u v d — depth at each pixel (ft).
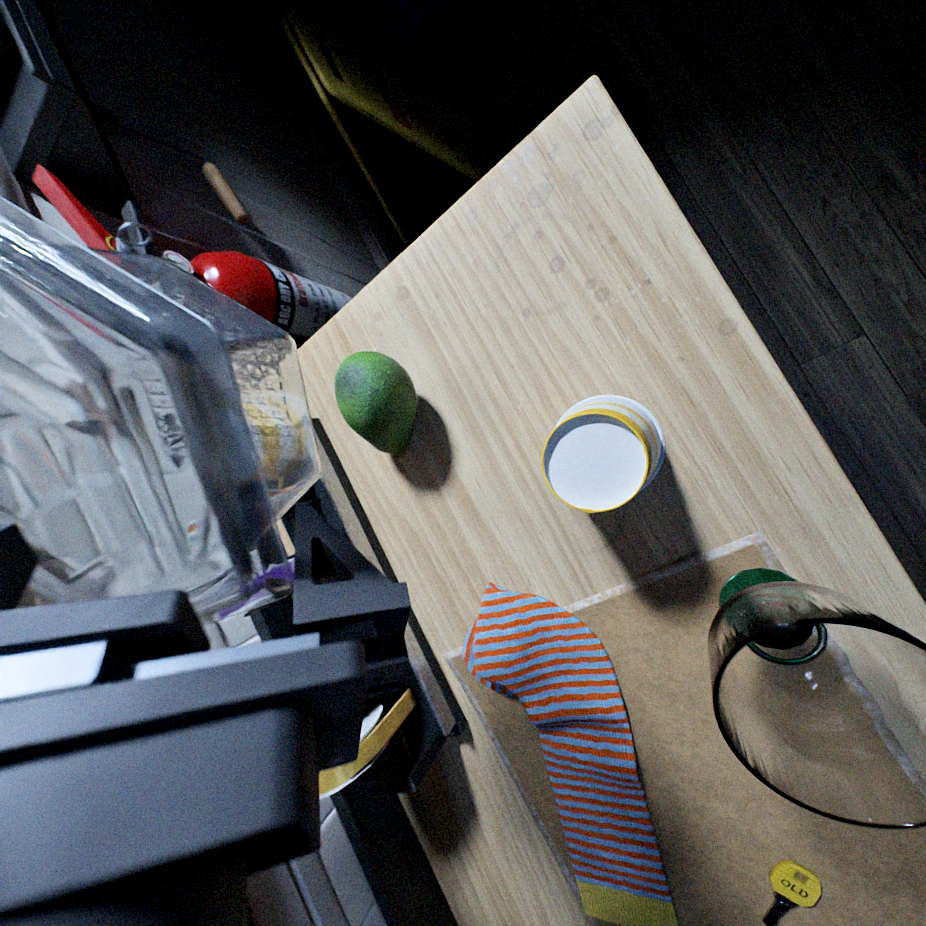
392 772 1.117
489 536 1.143
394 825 1.353
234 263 1.538
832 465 0.800
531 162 0.971
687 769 0.990
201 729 0.224
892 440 2.946
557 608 1.059
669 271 0.877
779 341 3.153
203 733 0.223
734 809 0.955
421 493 1.222
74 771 0.202
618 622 1.014
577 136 0.921
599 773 1.062
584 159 0.921
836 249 2.947
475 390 1.106
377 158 4.450
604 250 0.927
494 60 3.799
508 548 1.122
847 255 2.926
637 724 1.028
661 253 0.880
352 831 1.257
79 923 0.179
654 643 0.986
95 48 2.072
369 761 0.968
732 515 0.884
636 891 1.074
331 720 0.294
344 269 3.237
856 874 0.867
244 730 0.228
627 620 1.004
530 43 3.650
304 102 4.365
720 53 3.090
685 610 0.946
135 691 0.222
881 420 2.958
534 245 0.992
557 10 3.524
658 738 1.010
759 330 3.198
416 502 1.234
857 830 0.857
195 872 0.216
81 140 1.439
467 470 1.146
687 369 0.886
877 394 2.950
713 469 0.888
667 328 0.892
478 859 1.303
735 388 0.853
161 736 0.219
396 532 1.281
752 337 0.830
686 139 3.247
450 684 1.264
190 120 2.455
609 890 1.108
